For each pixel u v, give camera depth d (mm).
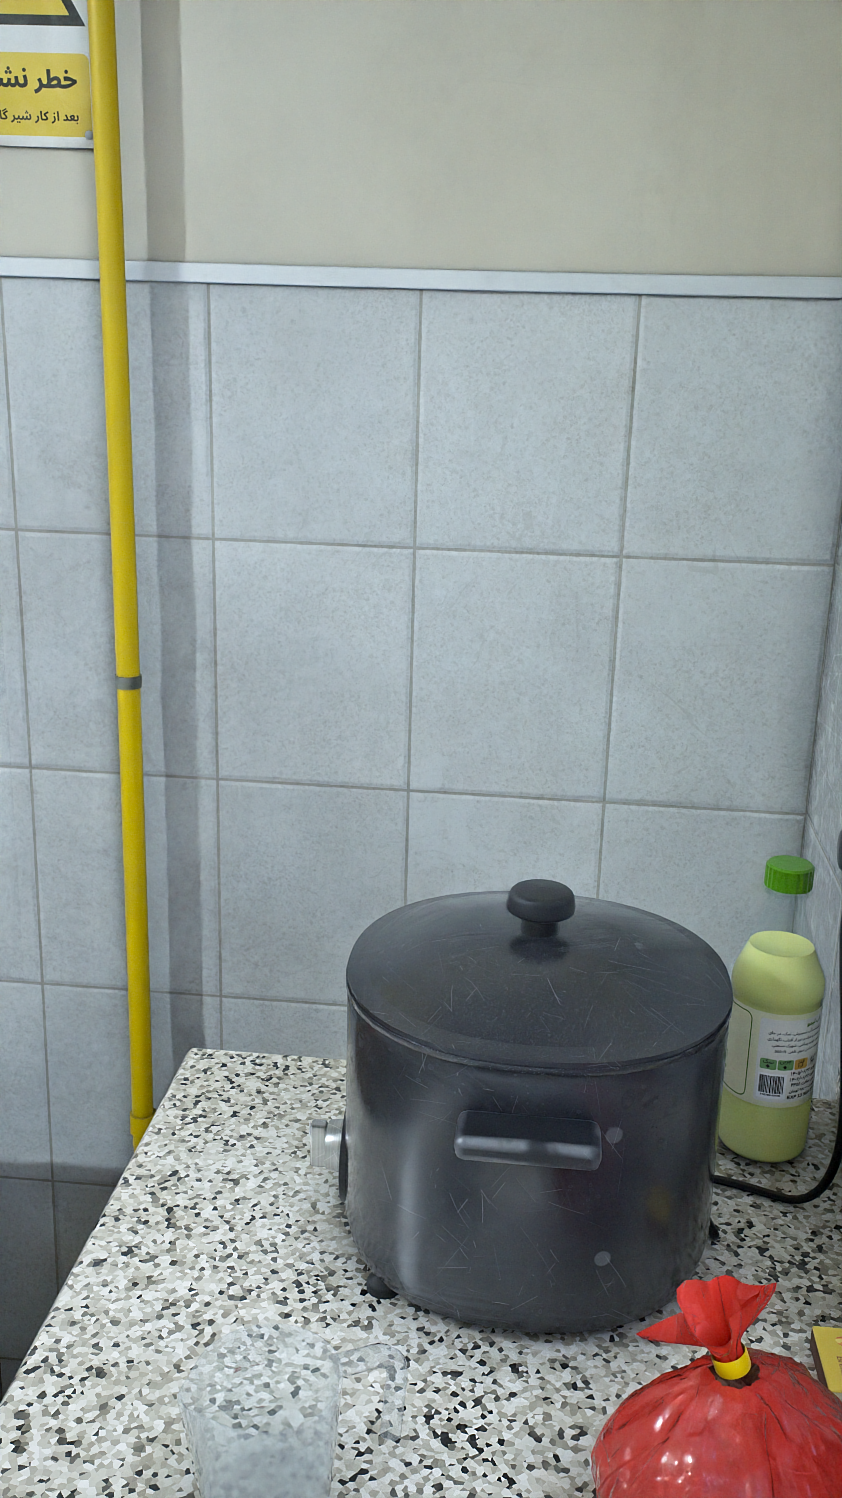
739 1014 1000
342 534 1365
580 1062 771
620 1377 814
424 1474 743
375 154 1262
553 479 1328
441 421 1324
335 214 1281
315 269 1291
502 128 1245
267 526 1370
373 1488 733
